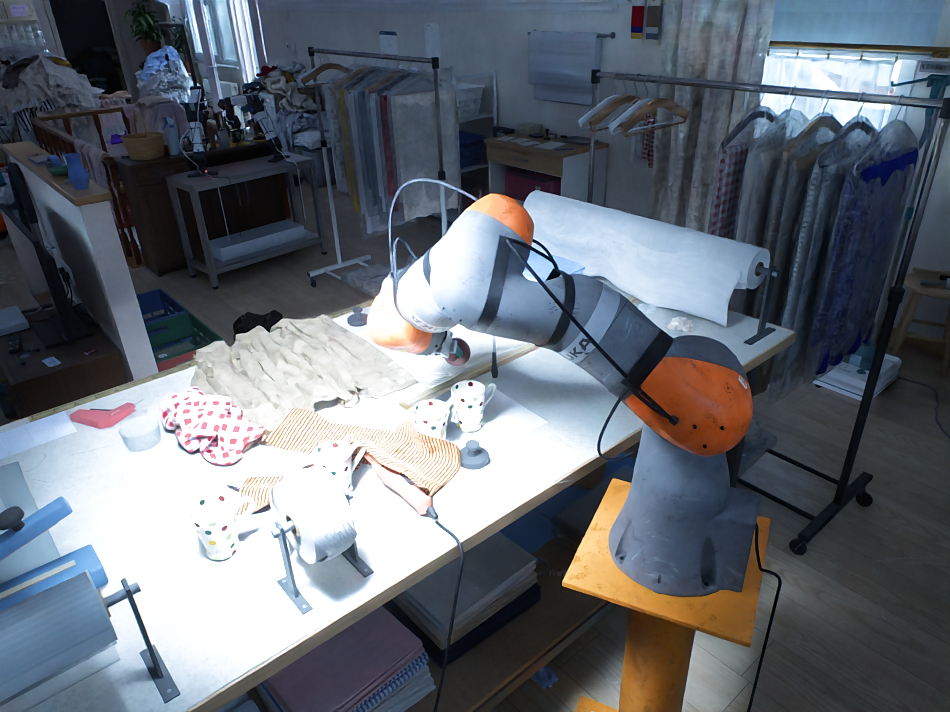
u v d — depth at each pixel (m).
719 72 3.817
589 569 1.290
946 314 3.635
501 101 5.620
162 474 1.529
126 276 2.703
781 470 2.890
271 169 4.852
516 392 1.788
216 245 4.907
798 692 1.998
